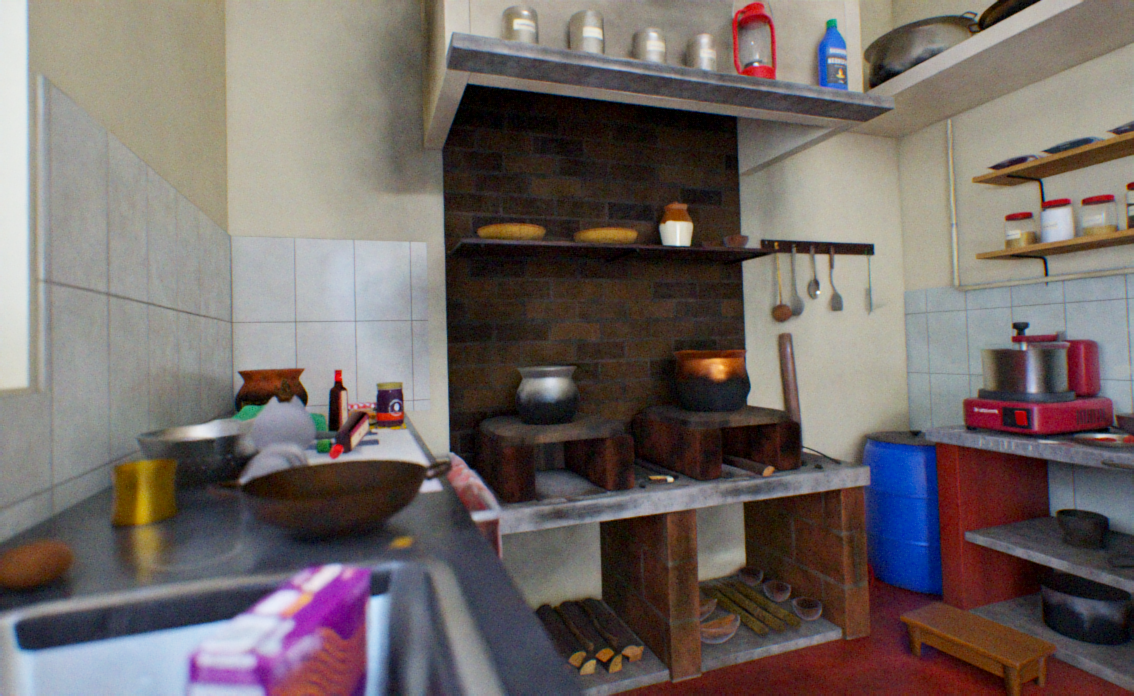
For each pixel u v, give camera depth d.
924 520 2.420
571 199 2.406
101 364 1.005
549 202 2.374
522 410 1.940
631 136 2.507
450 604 0.505
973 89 2.443
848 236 2.894
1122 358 2.132
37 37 0.845
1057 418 1.986
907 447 2.486
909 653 1.979
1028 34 2.007
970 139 2.660
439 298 2.225
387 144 2.181
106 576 0.597
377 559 0.620
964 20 2.425
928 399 2.874
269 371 1.811
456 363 2.228
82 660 0.519
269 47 2.060
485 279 2.276
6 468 0.736
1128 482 2.122
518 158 2.337
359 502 0.653
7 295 0.800
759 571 2.516
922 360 2.901
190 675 0.397
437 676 0.491
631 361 2.470
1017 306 2.473
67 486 0.884
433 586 0.547
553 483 1.936
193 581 0.576
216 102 1.876
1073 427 2.012
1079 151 2.050
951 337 2.754
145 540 0.711
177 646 0.542
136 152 1.206
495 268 2.291
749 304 2.687
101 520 0.806
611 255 2.353
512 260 2.314
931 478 2.420
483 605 0.503
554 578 2.335
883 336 2.946
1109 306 2.167
